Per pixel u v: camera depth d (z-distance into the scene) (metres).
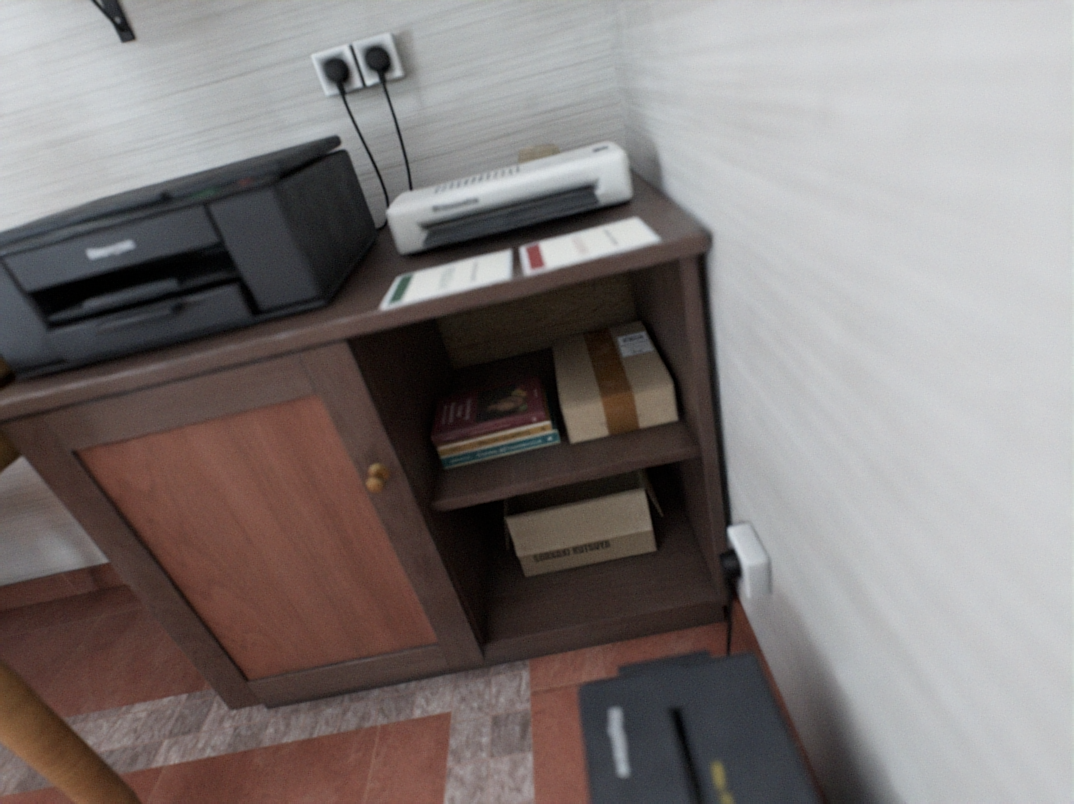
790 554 0.629
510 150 1.063
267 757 1.006
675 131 0.703
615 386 0.886
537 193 0.791
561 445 0.909
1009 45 0.213
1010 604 0.284
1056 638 0.258
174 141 1.032
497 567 1.125
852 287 0.366
